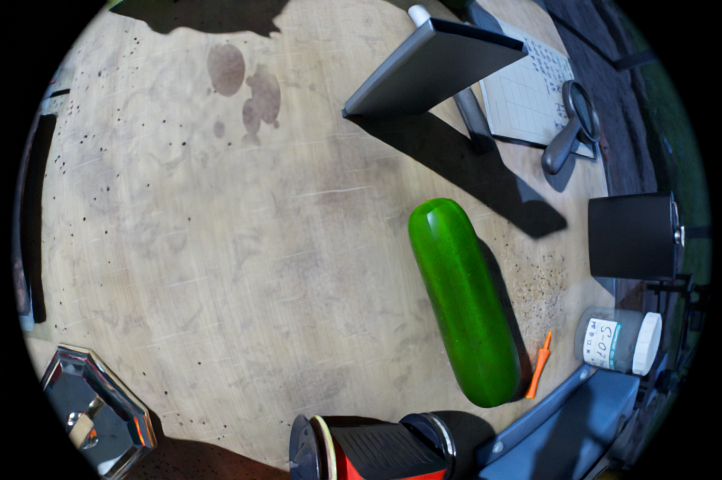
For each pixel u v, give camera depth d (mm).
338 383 194
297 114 184
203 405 161
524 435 261
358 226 199
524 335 260
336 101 194
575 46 1783
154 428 146
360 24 200
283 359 181
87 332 132
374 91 154
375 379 204
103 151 137
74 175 129
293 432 179
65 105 119
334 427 171
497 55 121
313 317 188
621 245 261
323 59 190
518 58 124
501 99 243
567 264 287
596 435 206
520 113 253
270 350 178
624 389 246
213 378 164
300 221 186
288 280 183
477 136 222
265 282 178
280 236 181
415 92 166
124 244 145
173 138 156
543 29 299
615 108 2015
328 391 191
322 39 189
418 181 215
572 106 276
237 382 170
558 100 284
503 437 247
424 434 182
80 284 132
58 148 121
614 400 239
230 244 171
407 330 212
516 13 277
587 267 306
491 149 223
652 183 2314
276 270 180
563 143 256
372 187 203
